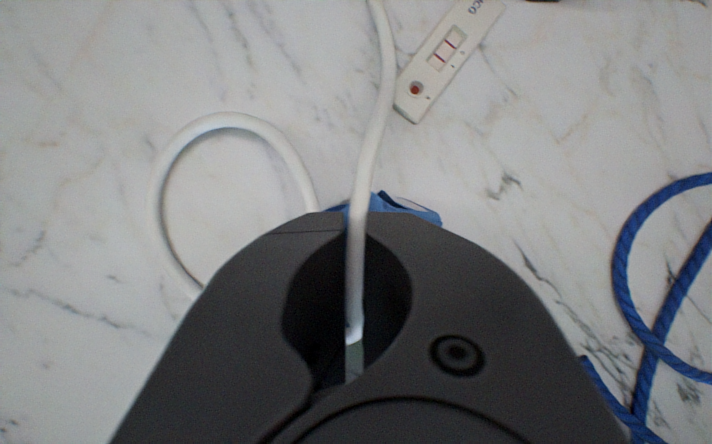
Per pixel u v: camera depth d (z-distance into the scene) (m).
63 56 0.168
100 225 0.171
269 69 0.174
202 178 0.173
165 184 0.172
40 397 0.172
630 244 0.182
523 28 0.181
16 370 0.171
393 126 0.178
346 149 0.177
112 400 0.174
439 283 0.073
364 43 0.176
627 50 0.185
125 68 0.169
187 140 0.163
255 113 0.174
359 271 0.127
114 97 0.170
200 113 0.172
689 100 0.188
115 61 0.169
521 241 0.185
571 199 0.186
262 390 0.051
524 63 0.182
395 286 0.088
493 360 0.055
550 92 0.183
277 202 0.176
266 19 0.173
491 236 0.184
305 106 0.175
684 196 0.190
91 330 0.172
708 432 0.195
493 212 0.183
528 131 0.183
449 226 0.182
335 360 0.115
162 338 0.175
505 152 0.183
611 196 0.187
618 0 0.184
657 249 0.190
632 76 0.186
